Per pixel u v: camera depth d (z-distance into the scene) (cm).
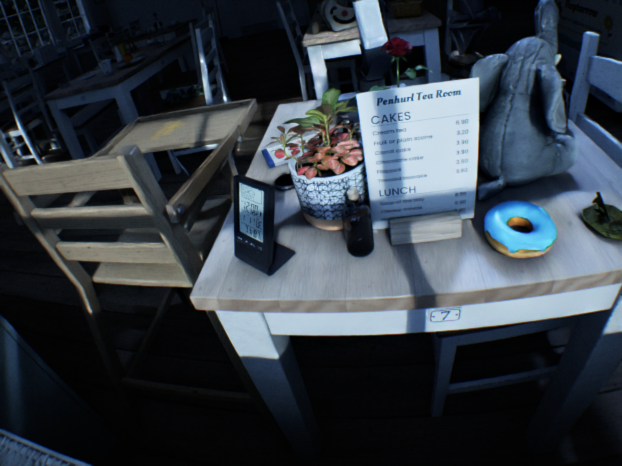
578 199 47.0
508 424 75.1
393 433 82.6
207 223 94.3
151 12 712.7
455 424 80.0
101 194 246.5
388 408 89.5
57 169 59.5
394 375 98.4
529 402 78.1
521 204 45.3
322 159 50.9
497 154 51.6
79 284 79.2
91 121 267.3
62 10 629.4
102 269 84.8
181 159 269.6
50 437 71.3
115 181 58.7
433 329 47.4
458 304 41.0
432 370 96.4
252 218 50.6
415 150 45.7
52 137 356.6
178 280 77.2
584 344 47.3
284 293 46.9
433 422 82.3
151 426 96.3
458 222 46.8
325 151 50.5
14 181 63.6
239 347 56.5
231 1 679.1
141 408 102.5
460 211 48.8
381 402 91.7
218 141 94.5
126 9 717.4
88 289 81.6
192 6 694.9
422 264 45.6
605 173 49.7
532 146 48.6
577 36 211.0
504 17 453.2
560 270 37.8
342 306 44.4
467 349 98.9
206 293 49.5
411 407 87.9
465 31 81.8
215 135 96.2
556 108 43.7
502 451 69.6
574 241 40.8
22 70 484.9
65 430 76.4
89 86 217.5
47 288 165.1
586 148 56.7
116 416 100.3
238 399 81.1
